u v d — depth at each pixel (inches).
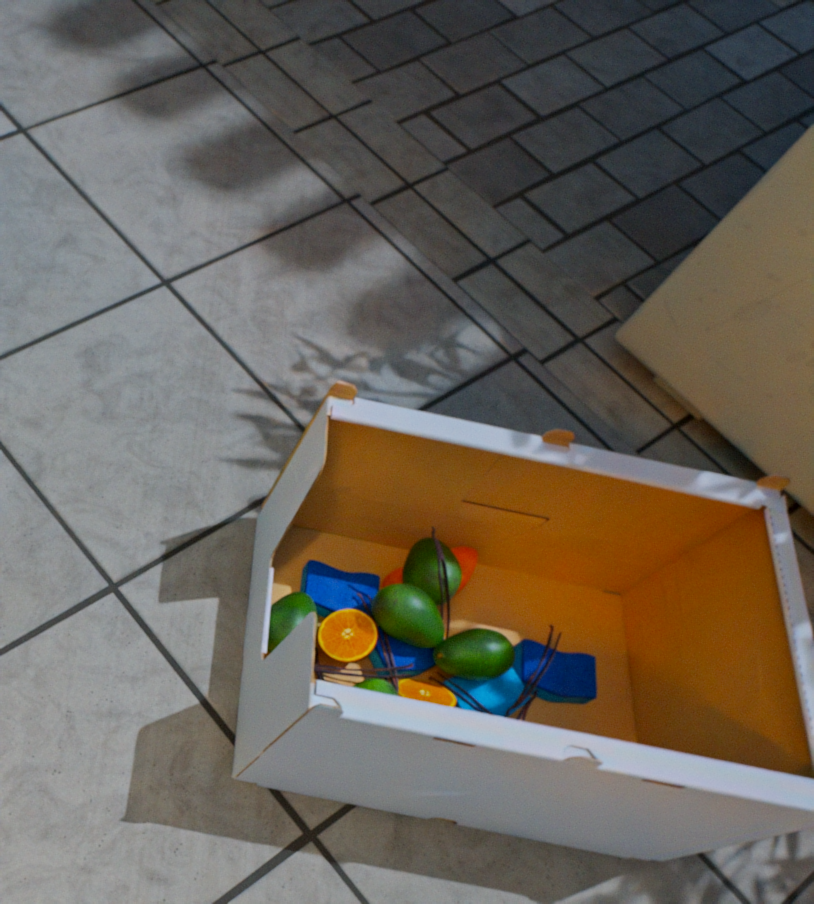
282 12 63.33
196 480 45.85
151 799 38.71
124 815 38.29
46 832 37.60
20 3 60.42
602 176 59.78
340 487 41.56
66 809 38.10
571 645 44.09
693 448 50.55
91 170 54.47
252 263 52.72
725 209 59.70
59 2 60.92
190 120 57.43
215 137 57.02
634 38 66.94
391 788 36.47
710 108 64.19
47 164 54.31
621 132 61.89
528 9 66.84
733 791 30.78
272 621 40.33
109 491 44.98
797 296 43.04
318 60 61.48
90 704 40.21
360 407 36.02
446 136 59.69
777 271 43.19
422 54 63.22
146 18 61.27
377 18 64.39
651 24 67.97
